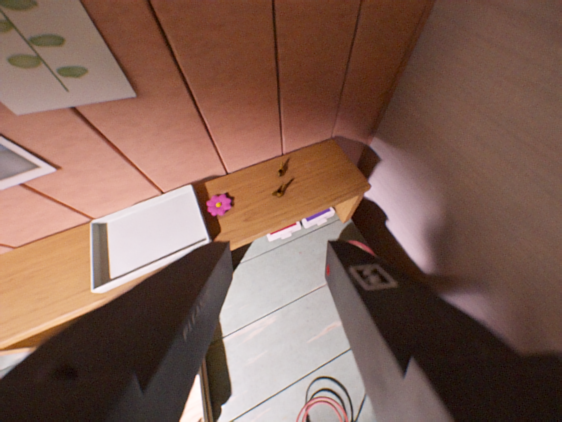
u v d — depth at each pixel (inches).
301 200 12.68
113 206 12.91
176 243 11.15
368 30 10.75
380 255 27.16
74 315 9.82
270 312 15.07
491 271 14.01
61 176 10.03
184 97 9.58
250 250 17.37
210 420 11.70
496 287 14.11
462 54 10.89
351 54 11.58
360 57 11.88
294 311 15.05
